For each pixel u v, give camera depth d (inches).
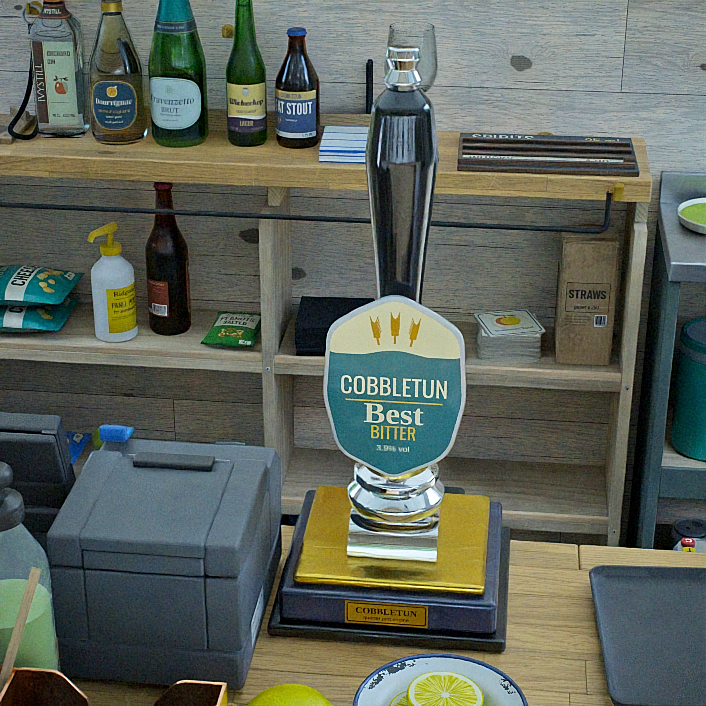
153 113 89.88
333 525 47.35
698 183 92.49
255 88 88.87
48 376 104.17
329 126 91.52
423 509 44.82
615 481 93.82
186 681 36.96
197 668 42.44
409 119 40.13
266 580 45.74
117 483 43.47
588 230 86.38
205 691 37.00
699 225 88.10
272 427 94.98
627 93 91.24
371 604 44.57
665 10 88.89
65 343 94.48
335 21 91.41
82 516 41.90
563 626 45.87
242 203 97.11
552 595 47.33
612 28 89.69
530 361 93.32
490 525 48.05
